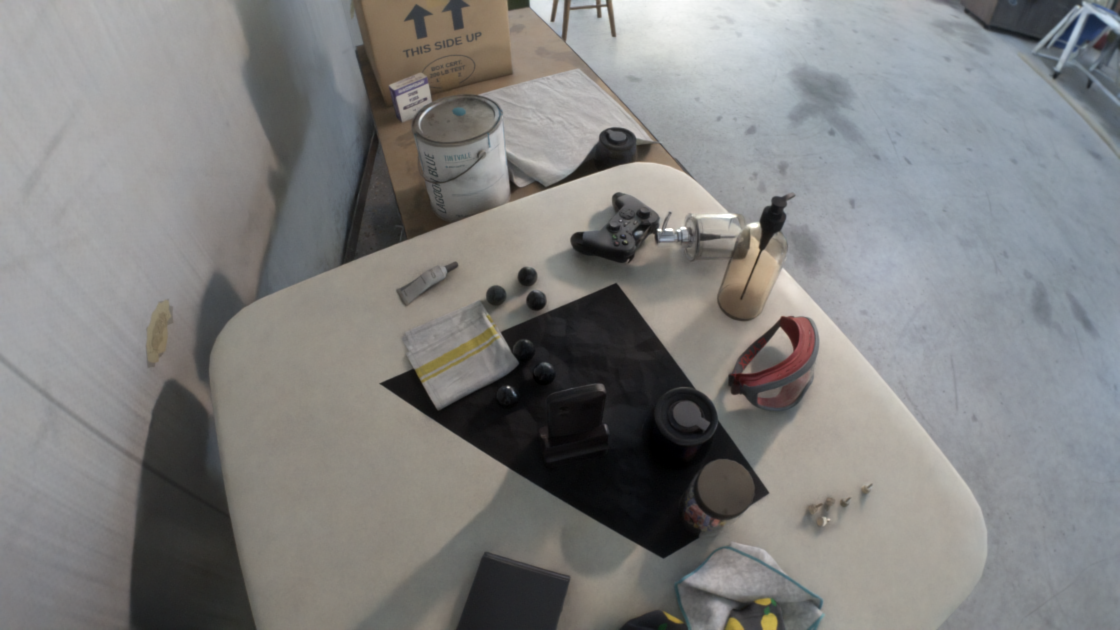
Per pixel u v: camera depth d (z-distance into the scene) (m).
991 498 1.318
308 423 0.708
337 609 0.558
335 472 0.664
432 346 0.775
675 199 0.957
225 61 1.064
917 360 1.636
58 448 0.561
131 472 0.715
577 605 0.562
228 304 1.093
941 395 1.549
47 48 0.530
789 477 0.640
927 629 0.502
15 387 0.496
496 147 0.936
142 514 0.722
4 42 0.445
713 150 2.324
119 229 0.735
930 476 0.621
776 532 0.598
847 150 2.333
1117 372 1.518
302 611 0.554
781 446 0.666
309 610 0.556
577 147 1.163
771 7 3.381
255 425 0.706
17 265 0.513
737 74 2.749
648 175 1.000
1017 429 1.442
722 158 2.289
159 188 0.846
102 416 0.666
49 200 0.572
